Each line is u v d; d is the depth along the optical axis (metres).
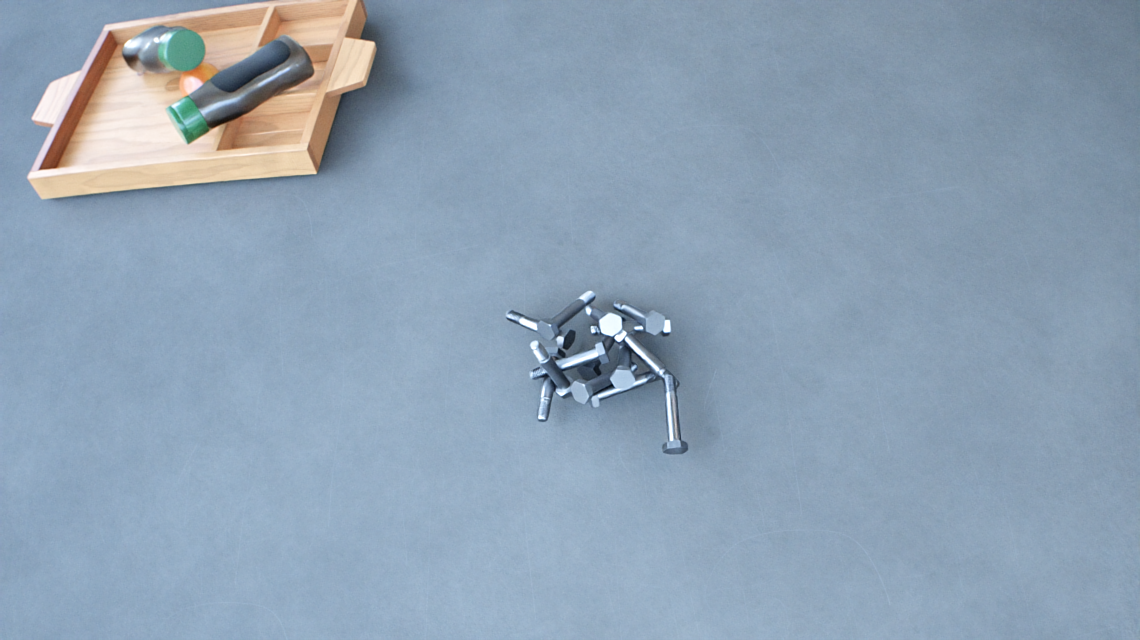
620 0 1.392
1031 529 0.978
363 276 1.195
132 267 1.244
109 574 1.044
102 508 1.083
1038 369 1.059
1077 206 1.157
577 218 1.205
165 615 1.017
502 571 1.008
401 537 1.035
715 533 1.007
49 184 1.284
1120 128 1.212
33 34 1.530
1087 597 0.941
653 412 1.075
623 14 1.376
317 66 1.351
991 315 1.095
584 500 1.036
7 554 1.067
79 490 1.097
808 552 0.989
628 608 0.980
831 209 1.181
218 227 1.258
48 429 1.140
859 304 1.116
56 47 1.500
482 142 1.280
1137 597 0.935
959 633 0.938
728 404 1.072
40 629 1.021
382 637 0.987
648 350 1.064
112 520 1.075
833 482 1.021
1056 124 1.221
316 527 1.048
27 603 1.037
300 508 1.060
